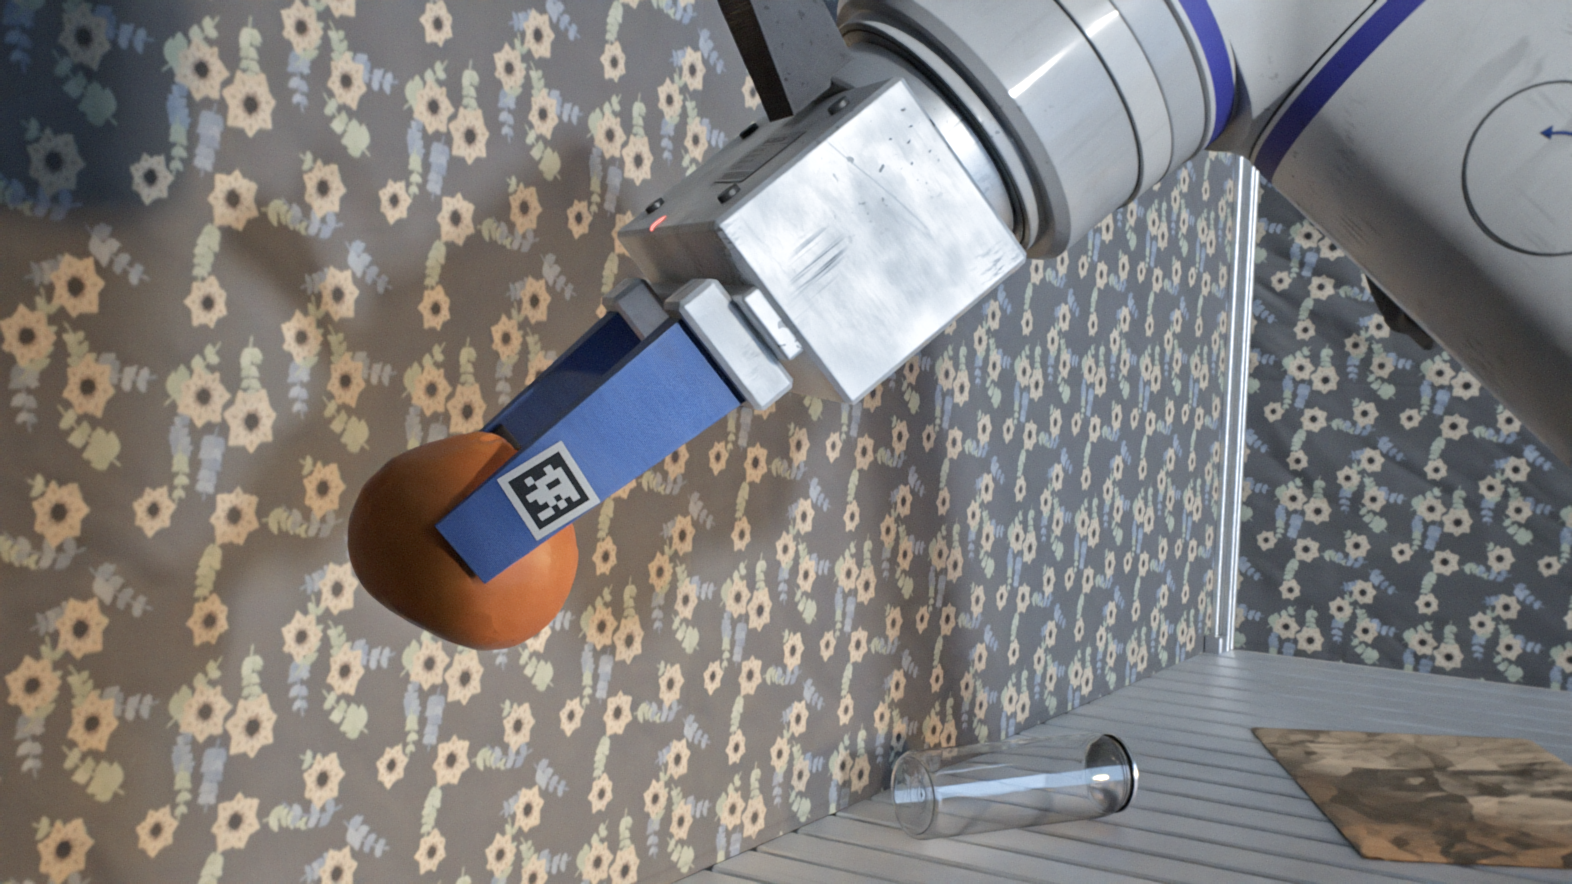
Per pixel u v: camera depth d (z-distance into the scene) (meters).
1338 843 1.144
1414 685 1.654
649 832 1.004
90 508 0.677
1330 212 0.475
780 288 0.417
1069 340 1.450
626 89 0.934
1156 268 1.603
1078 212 0.462
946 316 0.429
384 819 0.824
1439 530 1.697
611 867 0.976
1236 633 1.814
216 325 0.721
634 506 0.969
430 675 0.843
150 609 0.704
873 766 1.223
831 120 0.426
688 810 1.036
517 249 0.872
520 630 0.450
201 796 0.733
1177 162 0.479
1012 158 0.449
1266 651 1.798
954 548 1.302
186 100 0.700
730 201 0.421
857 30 0.467
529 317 0.883
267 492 0.750
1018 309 1.363
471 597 0.435
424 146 0.812
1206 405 1.746
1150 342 1.605
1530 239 0.435
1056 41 0.440
